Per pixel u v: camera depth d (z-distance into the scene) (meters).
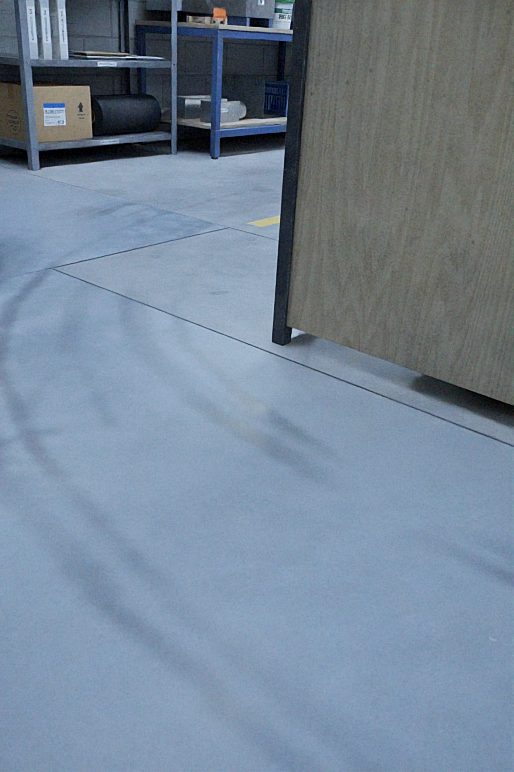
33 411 1.313
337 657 0.829
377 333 1.481
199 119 4.283
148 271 2.111
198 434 1.271
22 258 2.158
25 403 1.339
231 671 0.802
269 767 0.699
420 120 1.276
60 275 2.032
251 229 2.638
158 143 4.507
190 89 4.638
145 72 4.231
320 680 0.797
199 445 1.237
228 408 1.365
